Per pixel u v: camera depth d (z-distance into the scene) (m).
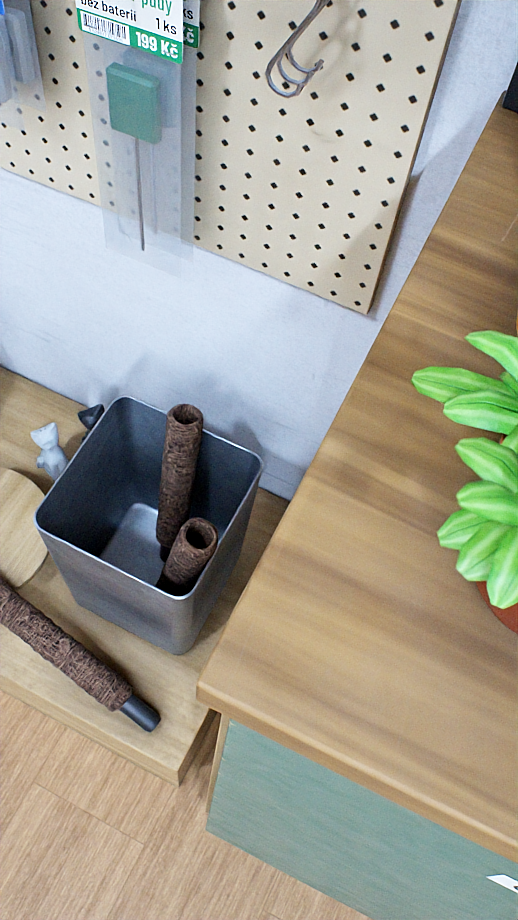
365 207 0.668
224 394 1.047
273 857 0.900
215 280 0.871
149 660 1.059
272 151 0.666
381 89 0.574
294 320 0.863
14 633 0.991
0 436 1.216
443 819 0.323
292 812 0.567
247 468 0.954
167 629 0.958
